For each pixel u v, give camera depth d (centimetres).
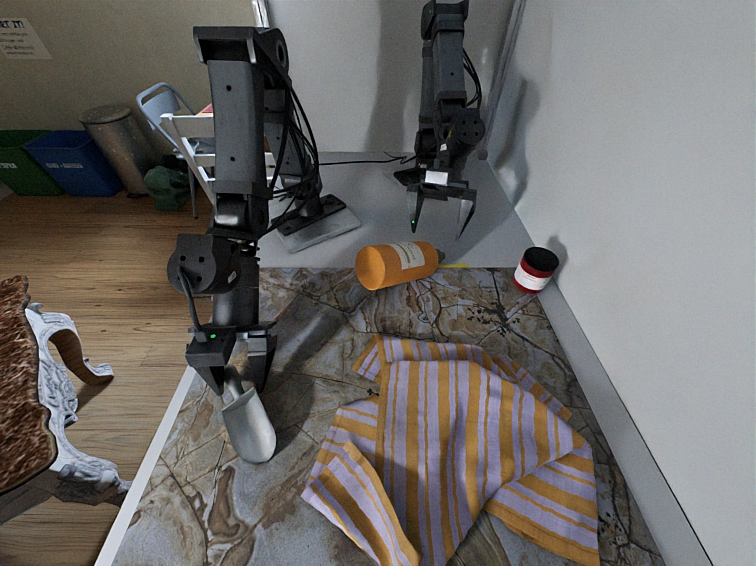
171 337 143.8
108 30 181.2
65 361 112.2
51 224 204.0
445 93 62.4
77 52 189.0
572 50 58.7
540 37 70.2
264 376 45.5
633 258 44.8
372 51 86.7
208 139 198.2
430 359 50.3
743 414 31.1
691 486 36.2
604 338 50.5
